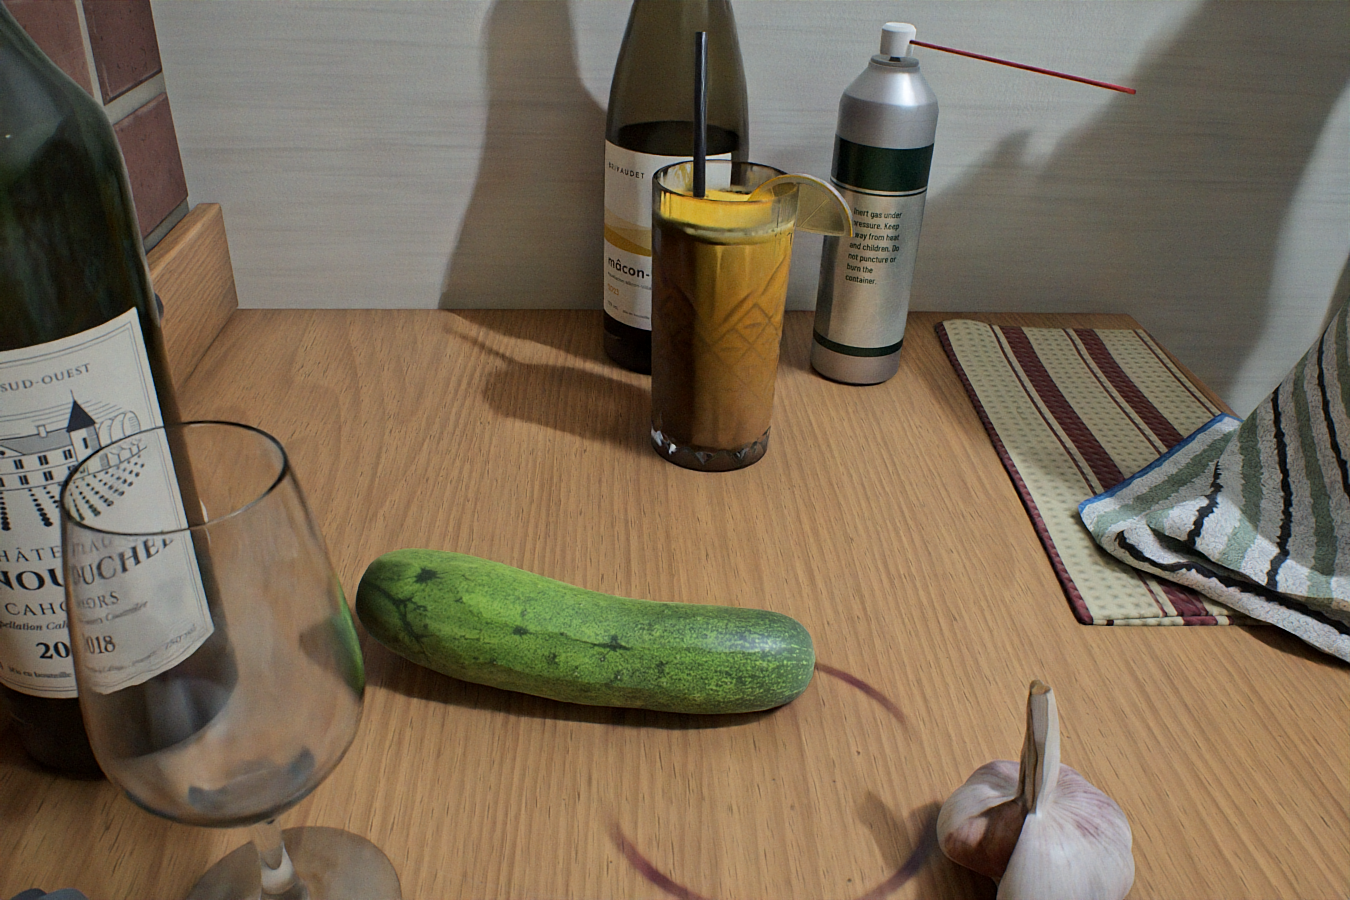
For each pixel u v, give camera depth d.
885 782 0.359
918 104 0.534
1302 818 0.351
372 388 0.586
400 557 0.380
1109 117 0.661
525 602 0.367
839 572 0.460
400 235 0.660
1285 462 0.484
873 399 0.601
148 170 0.569
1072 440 0.565
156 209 0.579
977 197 0.681
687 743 0.371
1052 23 0.628
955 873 0.328
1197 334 0.749
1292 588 0.424
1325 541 0.445
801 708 0.388
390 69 0.609
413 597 0.369
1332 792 0.362
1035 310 0.727
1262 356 0.763
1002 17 0.623
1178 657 0.421
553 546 0.467
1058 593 0.454
